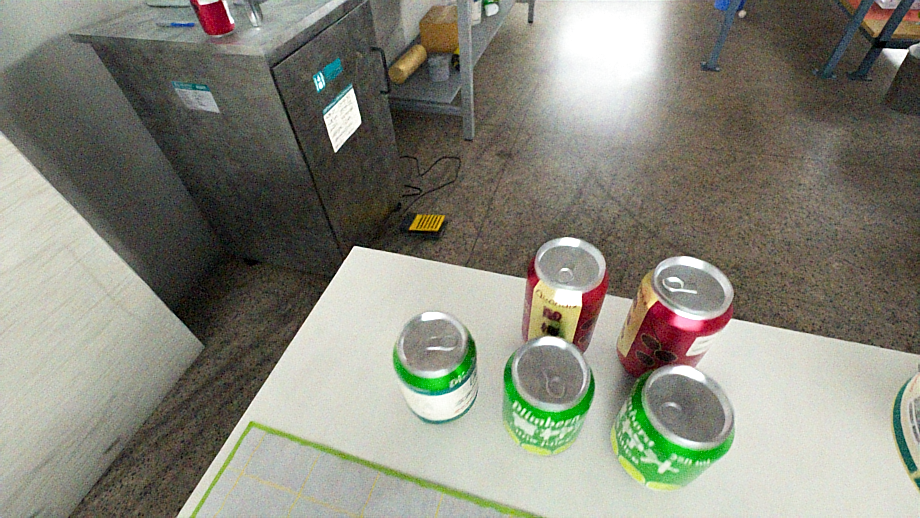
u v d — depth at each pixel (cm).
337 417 37.5
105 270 101.5
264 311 144.4
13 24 93.3
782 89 228.5
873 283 137.9
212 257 157.9
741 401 36.4
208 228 153.8
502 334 42.4
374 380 39.8
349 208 133.3
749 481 32.2
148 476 109.4
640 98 230.6
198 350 133.0
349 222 134.8
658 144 199.4
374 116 138.0
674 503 31.5
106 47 100.3
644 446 28.2
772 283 140.2
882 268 141.9
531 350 31.4
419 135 217.3
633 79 246.5
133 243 128.1
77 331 97.9
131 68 102.8
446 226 168.6
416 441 35.7
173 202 138.5
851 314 130.4
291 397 39.1
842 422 34.8
